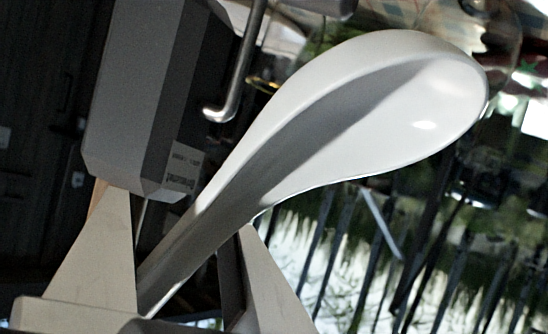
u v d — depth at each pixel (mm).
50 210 3987
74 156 4015
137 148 389
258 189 180
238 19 1164
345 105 175
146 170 391
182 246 178
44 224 3982
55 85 3543
